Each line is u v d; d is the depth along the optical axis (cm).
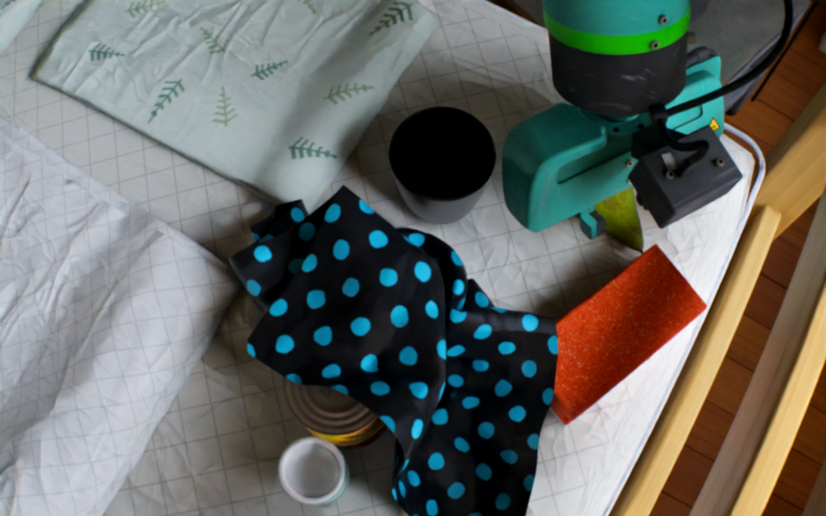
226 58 73.2
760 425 45.6
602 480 61.1
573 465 61.2
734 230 69.1
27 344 62.6
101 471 57.2
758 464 43.4
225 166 69.5
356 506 60.4
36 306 63.6
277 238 58.6
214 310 61.8
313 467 59.6
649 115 51.6
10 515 54.2
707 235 67.8
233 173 69.2
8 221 65.8
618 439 62.1
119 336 59.4
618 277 61.8
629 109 51.4
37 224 65.3
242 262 56.9
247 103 71.4
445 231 68.3
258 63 72.9
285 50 73.4
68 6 77.7
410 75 73.6
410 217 68.7
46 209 65.7
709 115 59.7
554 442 61.9
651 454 71.6
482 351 59.3
